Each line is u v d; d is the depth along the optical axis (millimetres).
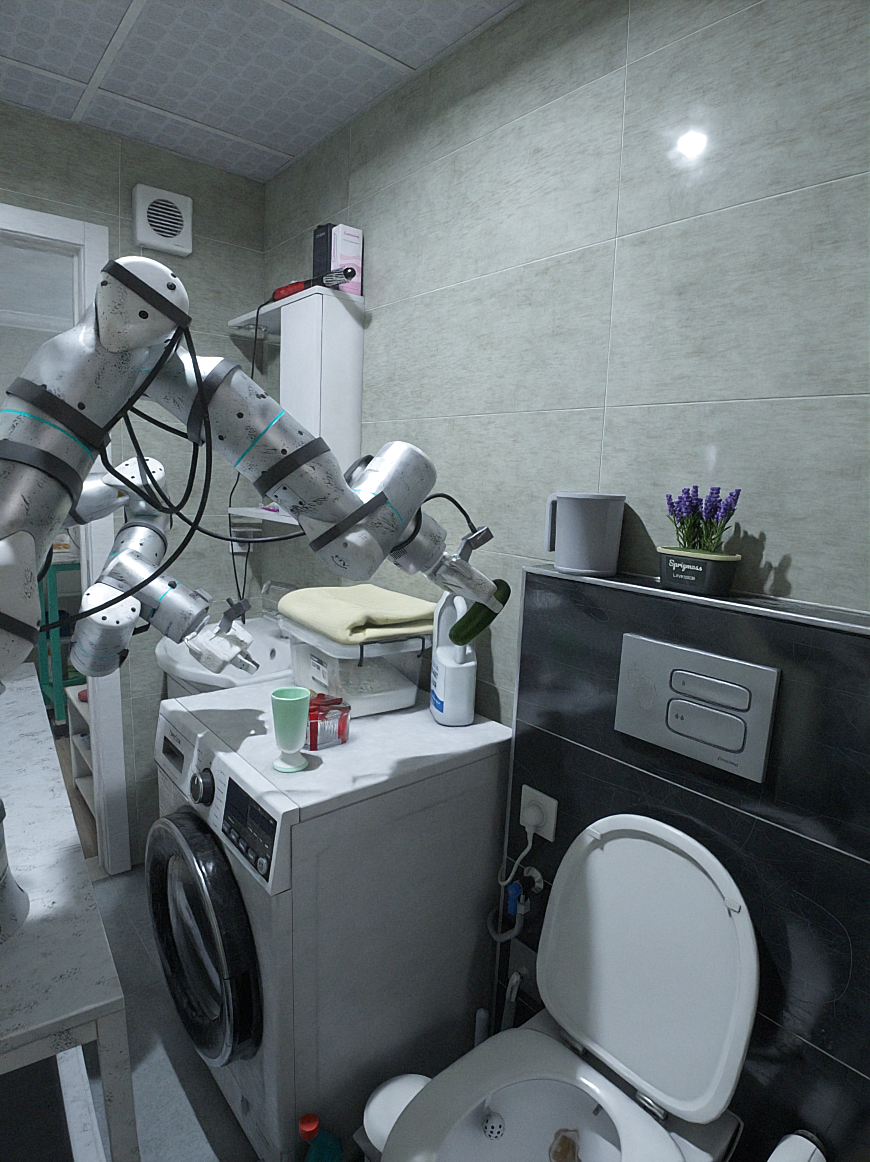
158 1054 1466
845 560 896
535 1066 1020
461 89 1403
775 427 956
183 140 1855
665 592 997
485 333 1406
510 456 1377
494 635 1453
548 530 1230
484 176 1371
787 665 863
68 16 1303
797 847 866
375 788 1119
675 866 978
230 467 2219
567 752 1171
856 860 808
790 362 932
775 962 897
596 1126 1007
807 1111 867
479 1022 1180
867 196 833
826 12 843
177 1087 1385
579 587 1125
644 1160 862
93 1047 1469
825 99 859
